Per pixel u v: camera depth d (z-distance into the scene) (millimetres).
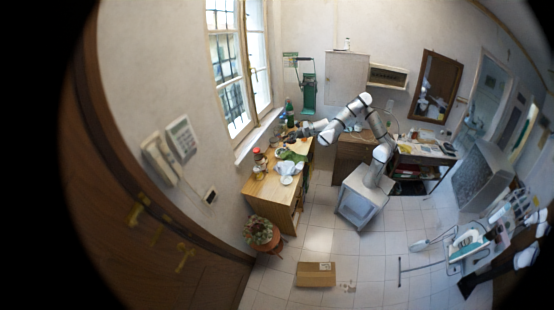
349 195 1639
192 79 456
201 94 527
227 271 629
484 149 1067
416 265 899
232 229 803
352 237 1327
